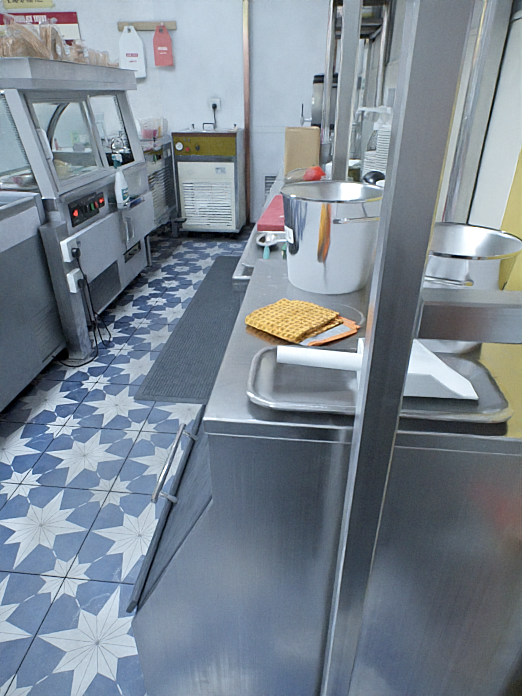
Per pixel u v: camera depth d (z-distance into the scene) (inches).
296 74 150.77
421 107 10.15
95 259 89.74
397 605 22.53
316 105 114.76
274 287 30.36
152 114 158.60
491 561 20.37
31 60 68.82
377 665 25.18
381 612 22.93
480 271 20.01
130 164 109.34
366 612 23.05
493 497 18.60
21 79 69.03
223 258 138.55
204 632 25.44
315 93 113.99
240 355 22.50
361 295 29.13
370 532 16.68
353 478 15.59
